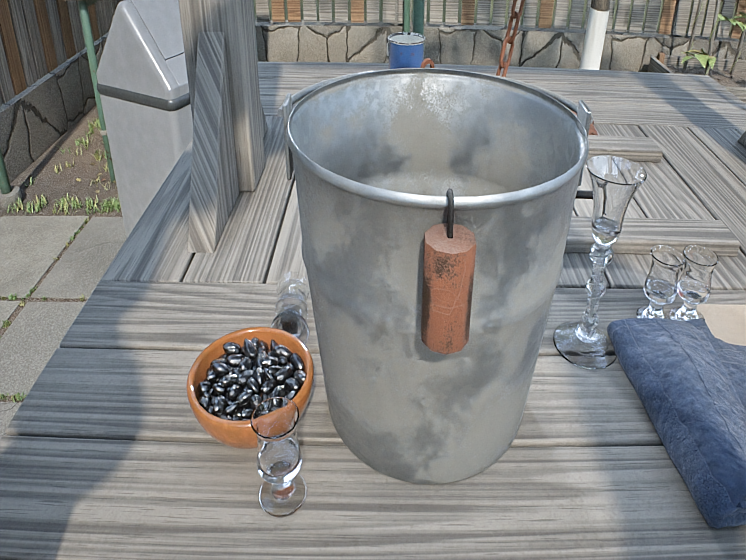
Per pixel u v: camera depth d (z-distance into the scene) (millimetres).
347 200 395
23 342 1953
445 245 357
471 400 461
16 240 2457
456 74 578
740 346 633
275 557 453
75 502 484
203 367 557
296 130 486
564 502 496
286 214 869
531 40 4176
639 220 837
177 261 768
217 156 798
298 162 432
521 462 529
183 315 682
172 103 1790
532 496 501
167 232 824
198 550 455
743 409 541
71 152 3173
